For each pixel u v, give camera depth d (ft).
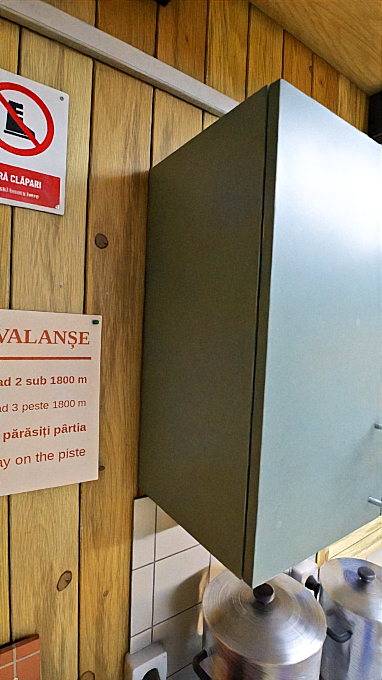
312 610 2.102
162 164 1.992
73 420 1.958
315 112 1.393
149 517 2.275
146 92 2.085
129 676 2.199
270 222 1.312
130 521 2.234
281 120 1.284
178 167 1.848
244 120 1.423
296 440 1.467
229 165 1.502
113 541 2.174
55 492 1.949
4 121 1.659
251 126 1.389
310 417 1.511
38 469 1.862
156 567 2.335
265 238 1.333
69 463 1.948
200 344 1.674
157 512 2.308
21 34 1.687
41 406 1.861
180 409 1.819
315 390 1.518
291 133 1.320
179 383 1.828
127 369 2.148
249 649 1.829
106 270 2.027
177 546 2.424
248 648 1.835
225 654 1.878
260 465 1.351
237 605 2.092
